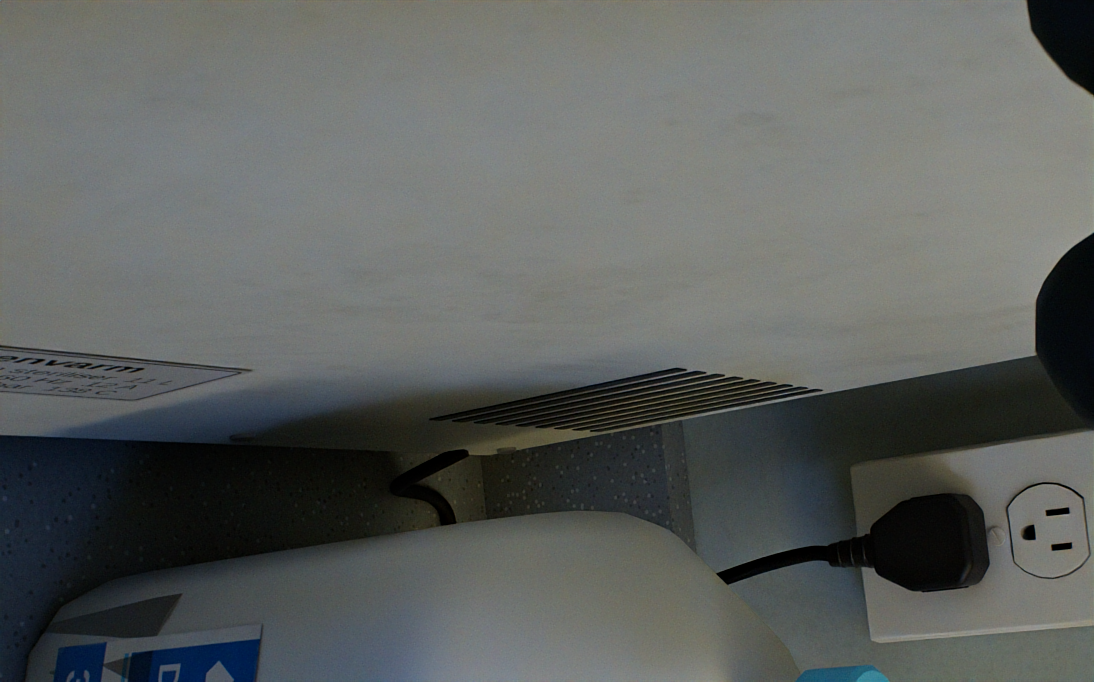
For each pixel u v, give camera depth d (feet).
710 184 0.820
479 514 2.202
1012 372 1.845
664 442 2.050
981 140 0.789
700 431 2.090
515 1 0.546
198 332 1.058
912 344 1.470
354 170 0.726
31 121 0.612
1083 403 0.258
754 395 1.723
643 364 1.417
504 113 0.667
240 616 1.357
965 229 0.993
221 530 1.778
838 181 0.841
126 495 1.667
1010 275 1.169
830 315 1.262
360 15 0.543
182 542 1.726
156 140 0.652
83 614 1.514
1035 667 1.829
